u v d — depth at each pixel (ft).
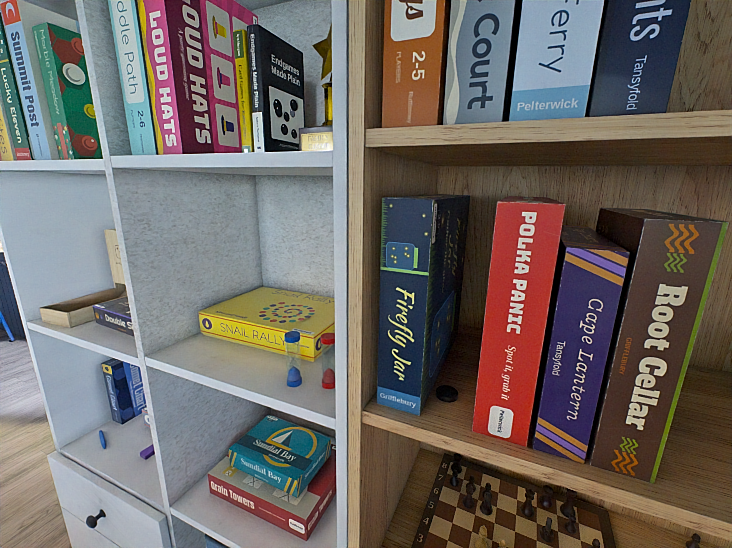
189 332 2.338
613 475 1.124
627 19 0.888
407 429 1.348
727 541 1.976
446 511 2.132
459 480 2.359
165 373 2.207
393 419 1.371
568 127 0.911
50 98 2.048
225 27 1.820
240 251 2.682
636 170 1.758
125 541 2.625
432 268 1.283
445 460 2.529
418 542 1.944
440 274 1.436
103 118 1.720
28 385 8.079
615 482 1.097
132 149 1.813
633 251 1.003
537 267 1.083
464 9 0.981
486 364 1.226
